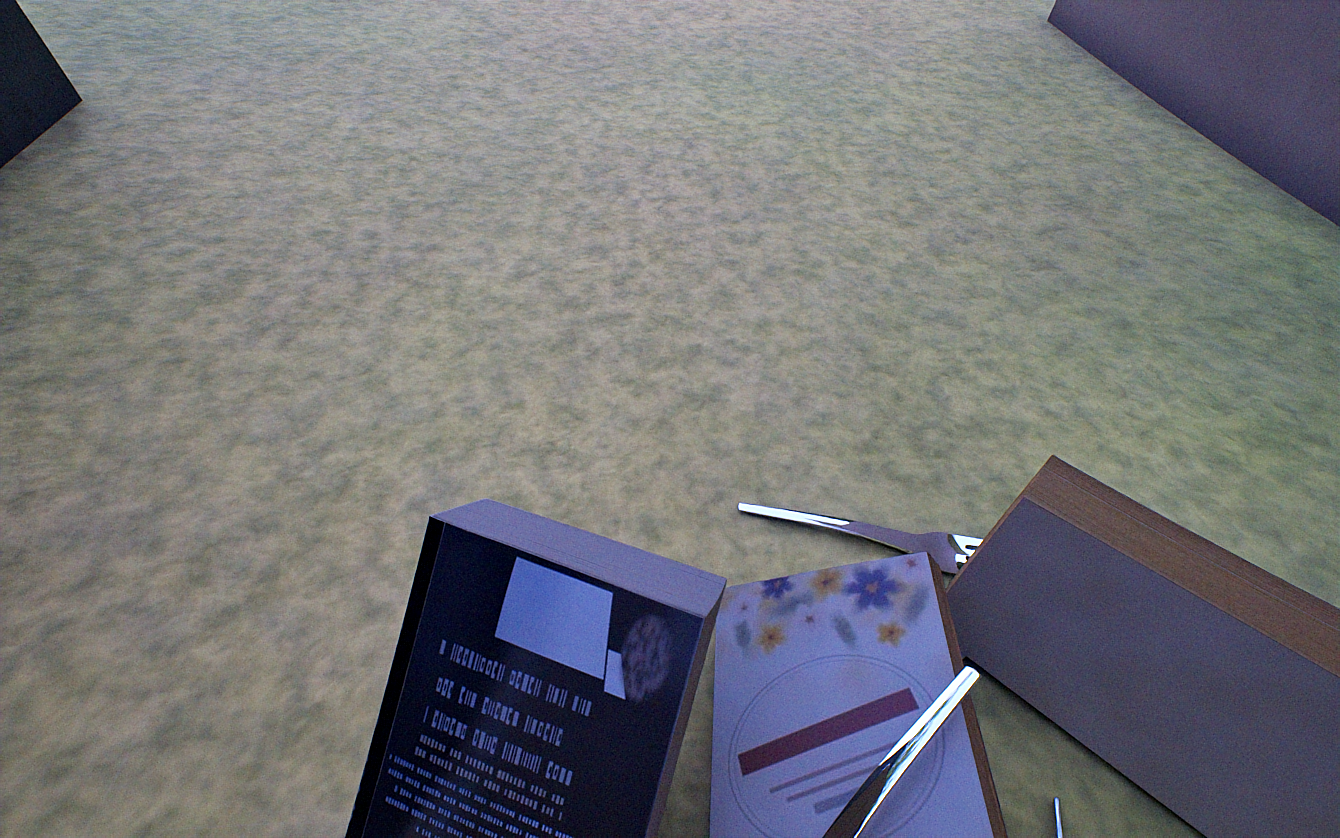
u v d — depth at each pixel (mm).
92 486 435
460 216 667
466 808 239
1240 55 788
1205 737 302
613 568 237
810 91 903
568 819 229
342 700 350
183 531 415
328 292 576
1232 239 677
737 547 419
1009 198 726
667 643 217
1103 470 474
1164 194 735
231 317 549
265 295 569
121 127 741
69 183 664
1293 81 735
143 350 519
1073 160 785
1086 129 838
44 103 726
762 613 337
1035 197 729
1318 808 287
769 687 311
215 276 583
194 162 705
